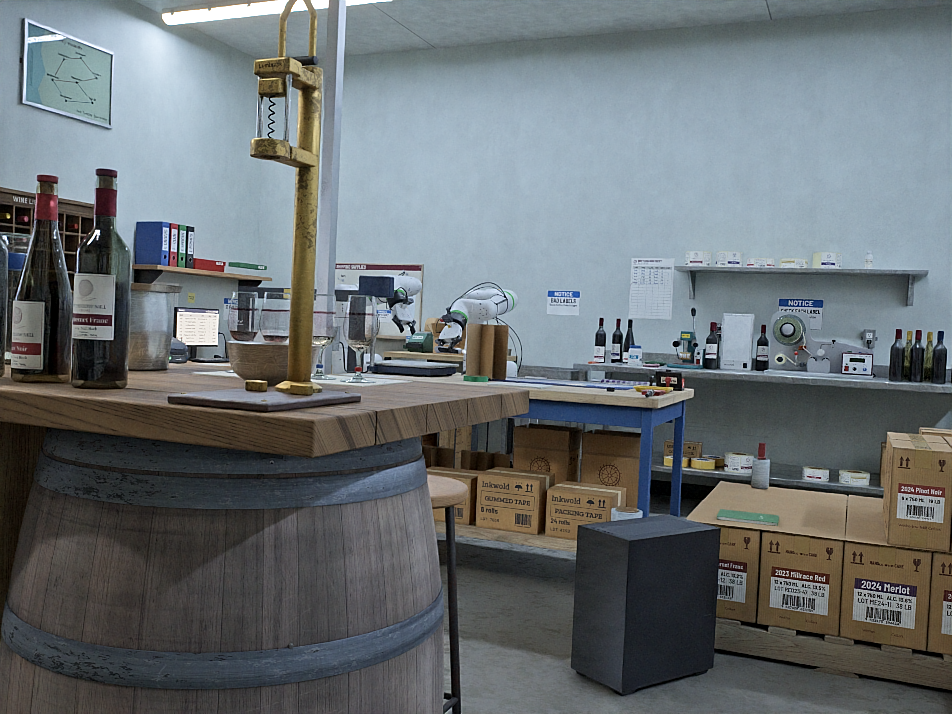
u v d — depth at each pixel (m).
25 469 1.543
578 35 6.457
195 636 1.168
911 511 2.956
